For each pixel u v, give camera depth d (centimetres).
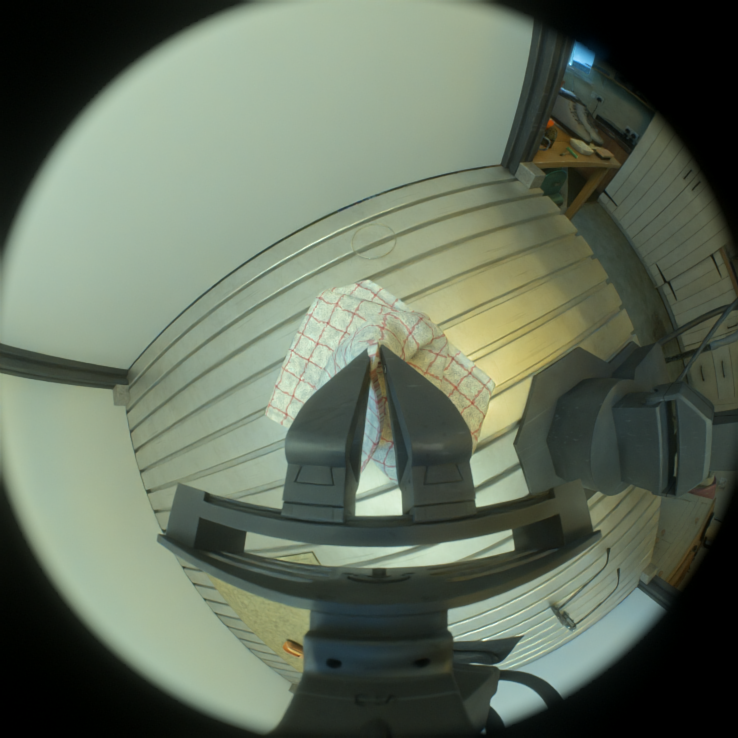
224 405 28.3
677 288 57.0
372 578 5.1
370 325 15.7
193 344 30.8
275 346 28.1
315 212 28.7
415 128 19.0
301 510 5.6
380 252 27.8
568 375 21.1
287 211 26.3
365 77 10.7
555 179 59.7
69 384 18.6
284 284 29.3
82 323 17.0
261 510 5.9
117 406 30.9
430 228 27.3
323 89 11.2
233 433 27.5
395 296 26.6
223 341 29.7
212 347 30.0
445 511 5.5
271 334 28.5
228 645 17.9
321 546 23.6
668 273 60.8
